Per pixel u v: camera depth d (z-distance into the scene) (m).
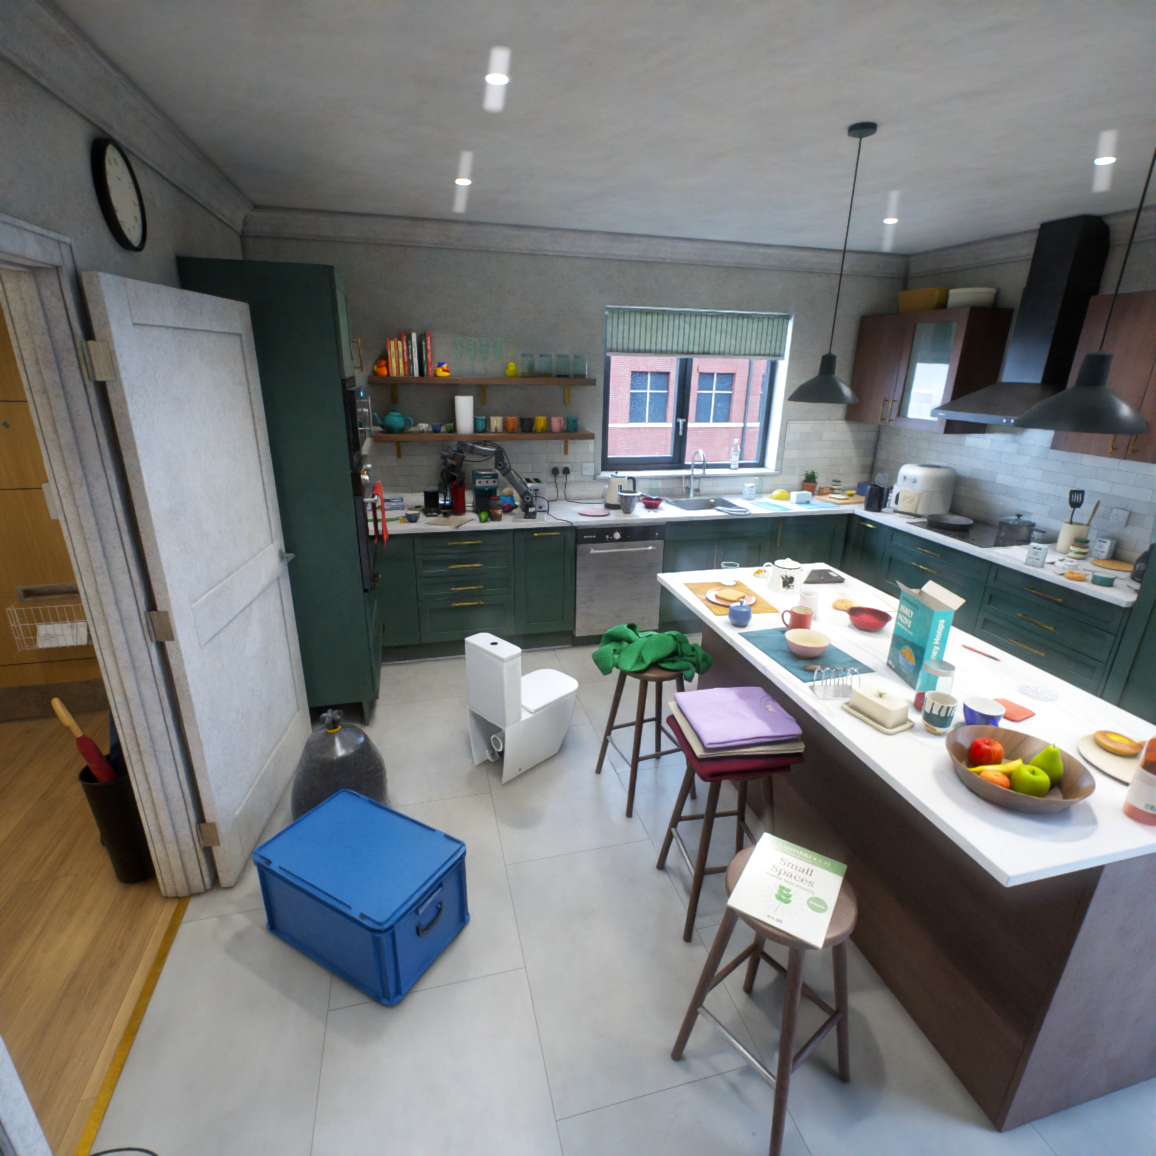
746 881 1.533
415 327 3.860
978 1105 1.668
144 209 2.088
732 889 1.515
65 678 3.296
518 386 4.135
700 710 2.039
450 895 2.071
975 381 3.882
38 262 1.509
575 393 4.246
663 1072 1.730
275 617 2.761
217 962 2.015
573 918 2.203
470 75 1.770
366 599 3.097
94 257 1.790
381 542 3.674
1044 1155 1.564
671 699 3.654
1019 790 1.434
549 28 1.510
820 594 2.731
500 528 3.789
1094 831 1.355
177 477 1.978
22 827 2.565
